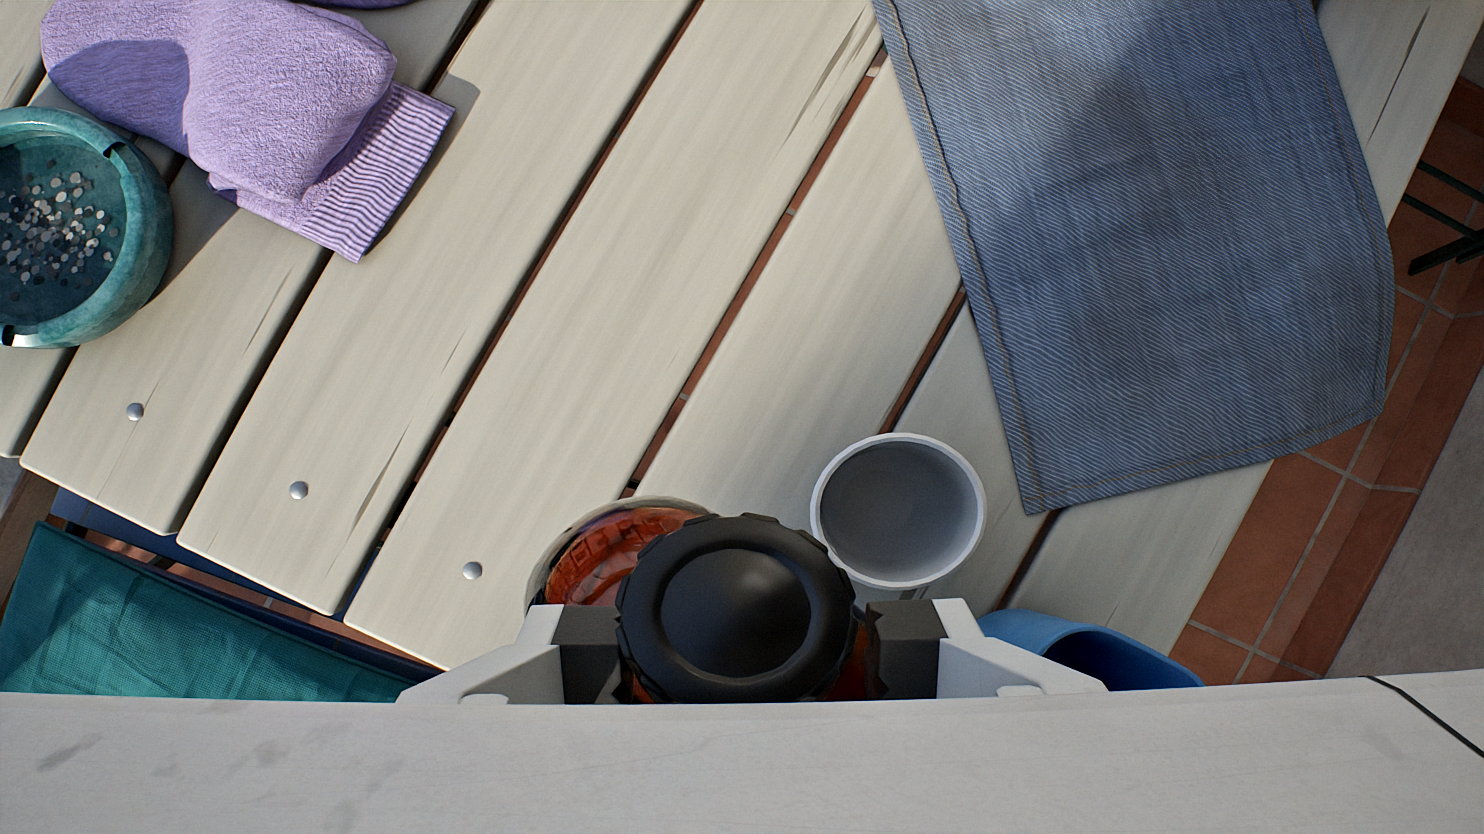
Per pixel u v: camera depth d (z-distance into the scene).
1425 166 0.996
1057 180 0.419
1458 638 0.919
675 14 0.417
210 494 0.408
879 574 0.373
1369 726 0.104
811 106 0.418
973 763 0.101
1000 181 0.419
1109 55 0.422
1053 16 0.421
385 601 0.410
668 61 0.417
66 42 0.402
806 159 0.418
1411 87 0.428
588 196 0.415
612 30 0.416
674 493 0.414
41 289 0.399
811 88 0.419
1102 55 0.422
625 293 0.415
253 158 0.380
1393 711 0.106
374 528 0.410
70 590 0.615
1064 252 0.419
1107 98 0.421
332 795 0.096
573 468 0.413
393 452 0.411
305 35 0.379
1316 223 0.423
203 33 0.395
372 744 0.106
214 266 0.409
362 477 0.410
